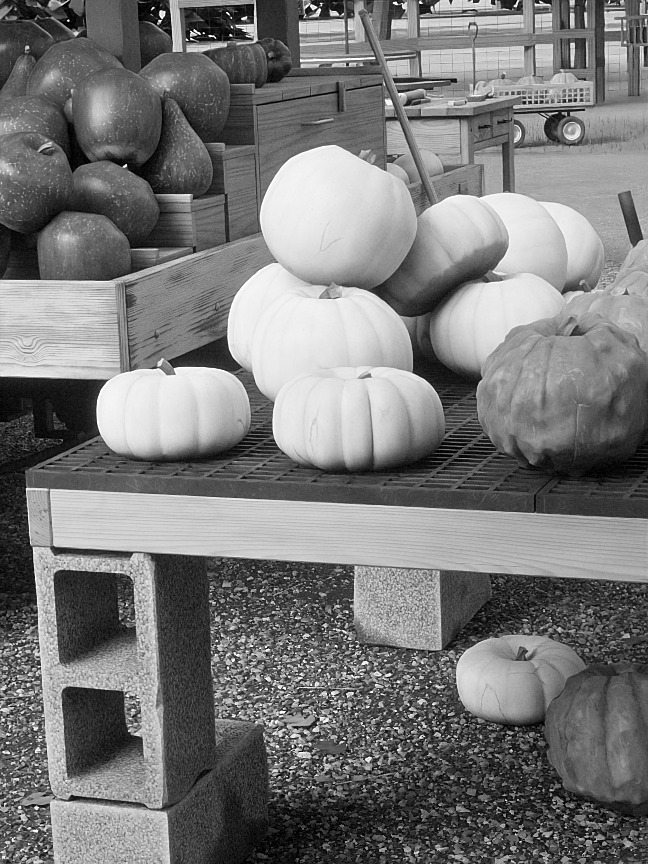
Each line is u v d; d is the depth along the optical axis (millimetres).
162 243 4221
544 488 2744
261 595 4796
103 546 2954
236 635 4485
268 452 3042
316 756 3752
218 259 4228
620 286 3314
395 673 4202
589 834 3370
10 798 3623
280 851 3352
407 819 3461
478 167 6028
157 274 3950
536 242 3833
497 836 3368
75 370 3852
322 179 3253
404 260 3436
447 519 2761
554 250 3852
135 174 4092
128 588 4897
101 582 3137
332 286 3244
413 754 3755
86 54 4324
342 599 4738
